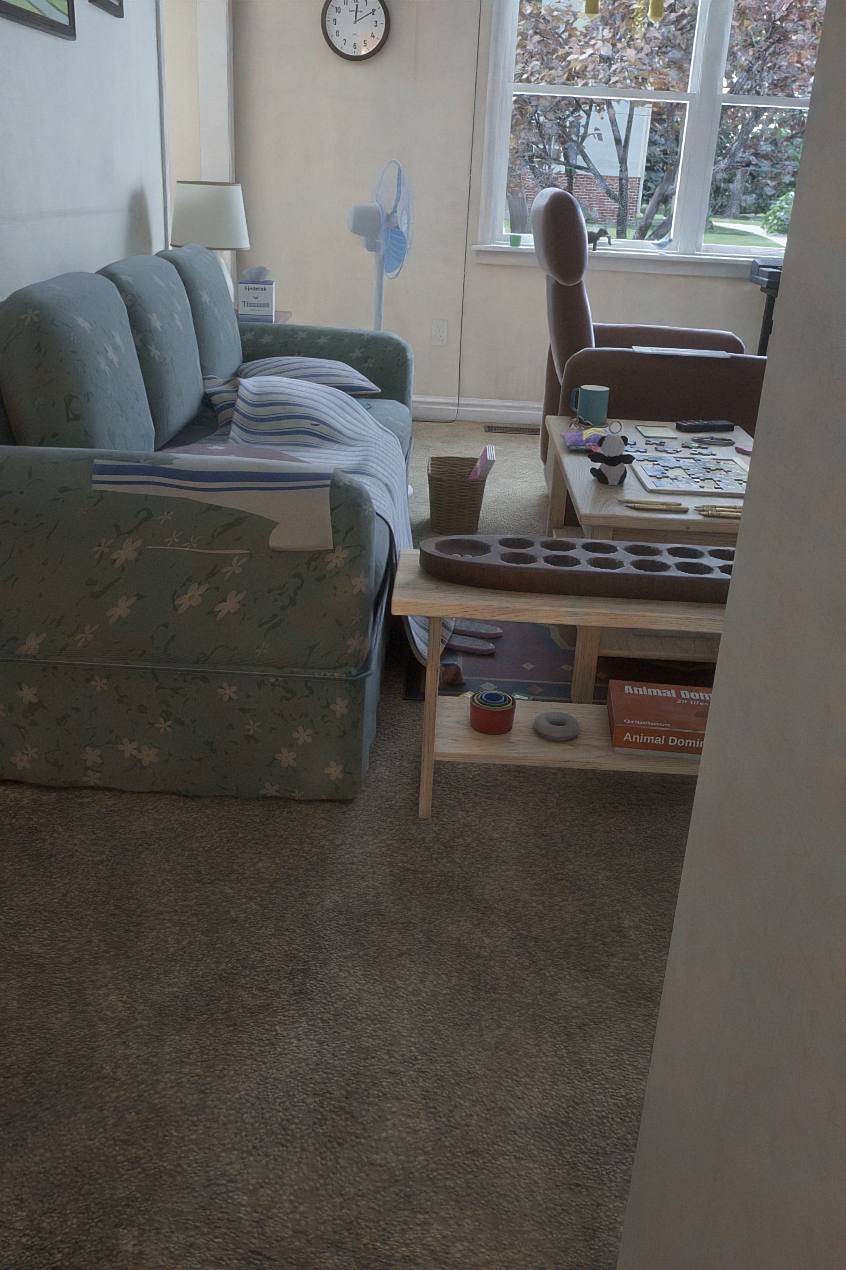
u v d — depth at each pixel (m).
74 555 1.851
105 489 1.830
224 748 1.991
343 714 1.956
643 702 2.045
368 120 4.792
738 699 0.687
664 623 1.829
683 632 2.504
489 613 1.831
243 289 3.589
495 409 5.247
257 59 4.712
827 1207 0.497
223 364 3.080
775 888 0.595
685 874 0.799
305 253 5.009
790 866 0.573
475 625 2.822
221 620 1.896
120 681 1.940
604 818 2.036
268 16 4.649
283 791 2.023
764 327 4.847
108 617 1.894
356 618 1.918
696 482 2.524
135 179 3.419
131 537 1.840
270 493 1.831
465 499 3.517
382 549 2.180
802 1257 0.525
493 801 2.072
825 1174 0.502
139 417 2.261
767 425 0.658
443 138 4.811
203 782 2.010
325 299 5.084
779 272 4.629
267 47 4.694
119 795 2.026
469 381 5.210
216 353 3.024
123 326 2.228
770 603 0.633
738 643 0.694
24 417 1.974
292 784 2.010
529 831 1.983
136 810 1.982
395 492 2.603
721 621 1.825
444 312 5.092
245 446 2.222
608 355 3.307
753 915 0.631
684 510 2.302
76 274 2.194
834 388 0.548
